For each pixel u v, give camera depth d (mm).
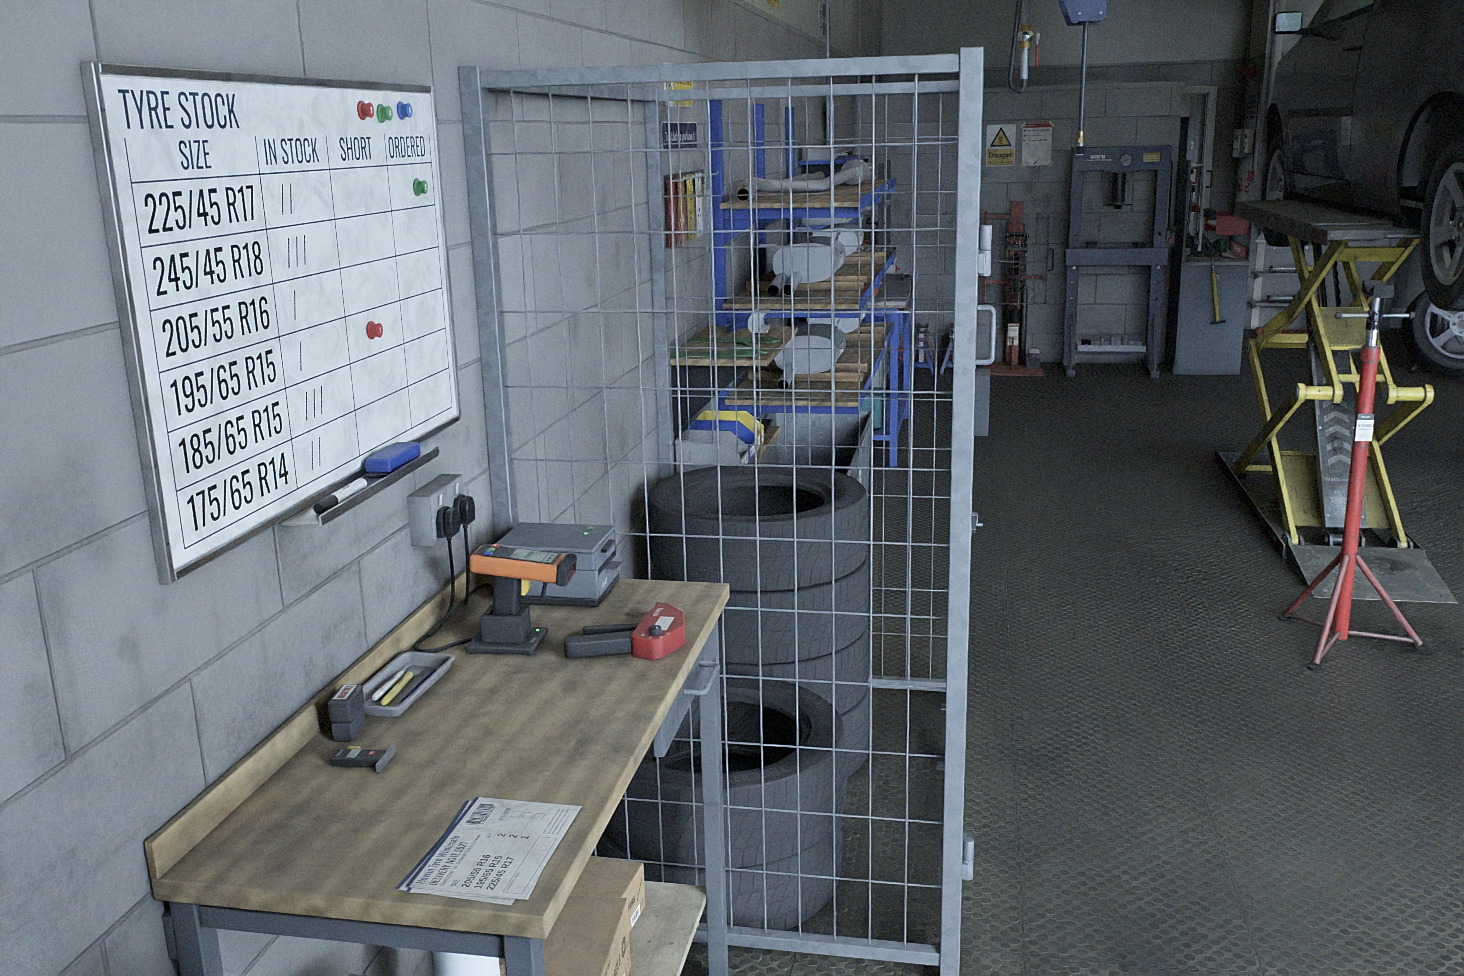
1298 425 7508
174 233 1517
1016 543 5526
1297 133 6102
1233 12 11080
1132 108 9085
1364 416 4141
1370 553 5104
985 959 2777
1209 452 6952
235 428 1653
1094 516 5876
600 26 3216
